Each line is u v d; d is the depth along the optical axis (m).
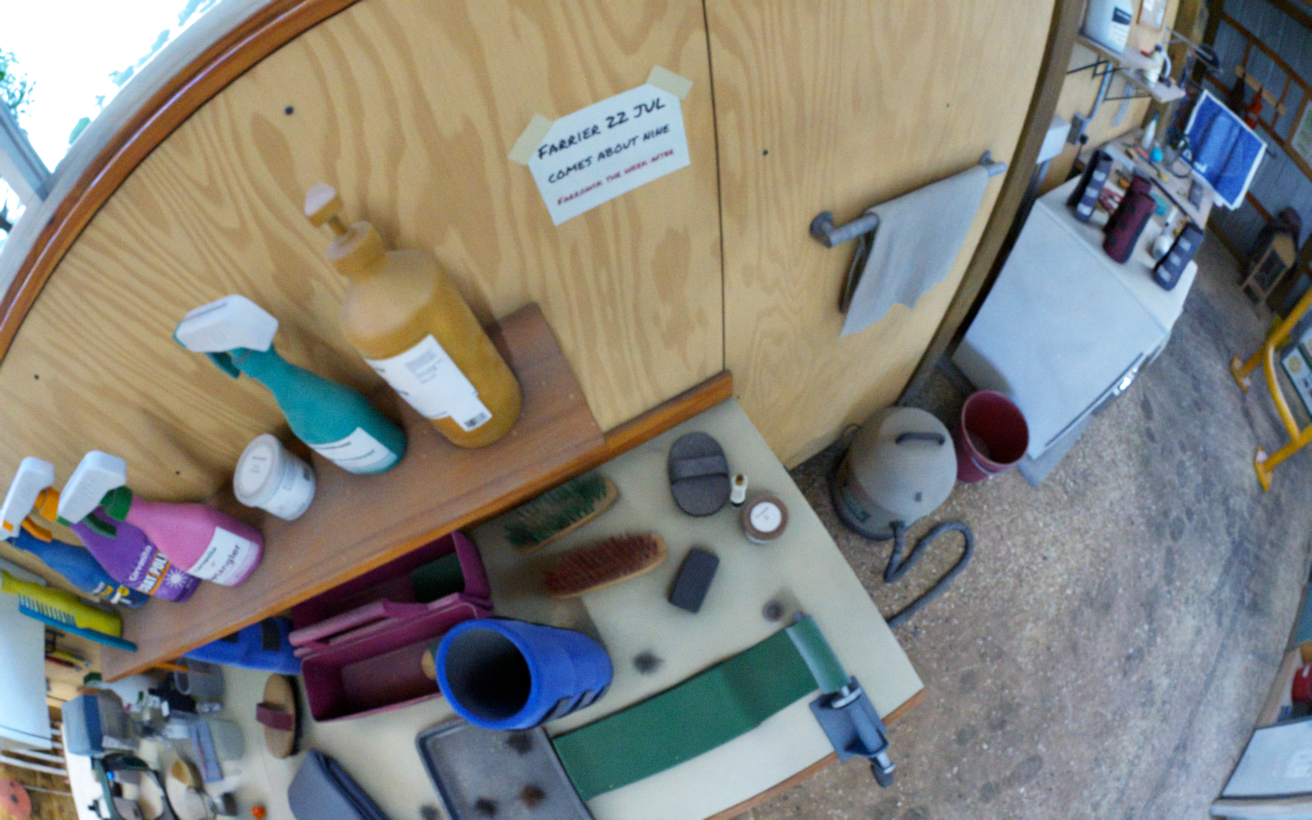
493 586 0.712
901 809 0.888
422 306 0.267
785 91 0.396
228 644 0.456
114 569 0.258
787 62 0.368
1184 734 0.497
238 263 0.284
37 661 0.203
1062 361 1.055
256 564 0.363
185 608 0.349
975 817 0.777
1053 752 0.795
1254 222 1.100
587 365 0.603
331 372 0.417
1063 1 0.353
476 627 0.381
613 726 0.557
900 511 1.109
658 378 0.701
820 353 0.902
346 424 0.333
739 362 0.776
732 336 0.705
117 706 0.557
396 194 0.322
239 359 0.255
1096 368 0.923
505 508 0.763
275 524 0.391
